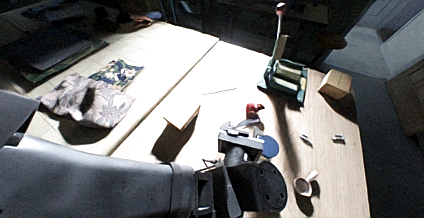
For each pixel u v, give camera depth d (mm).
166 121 484
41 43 727
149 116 497
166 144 433
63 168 74
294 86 559
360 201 341
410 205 977
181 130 443
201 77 620
